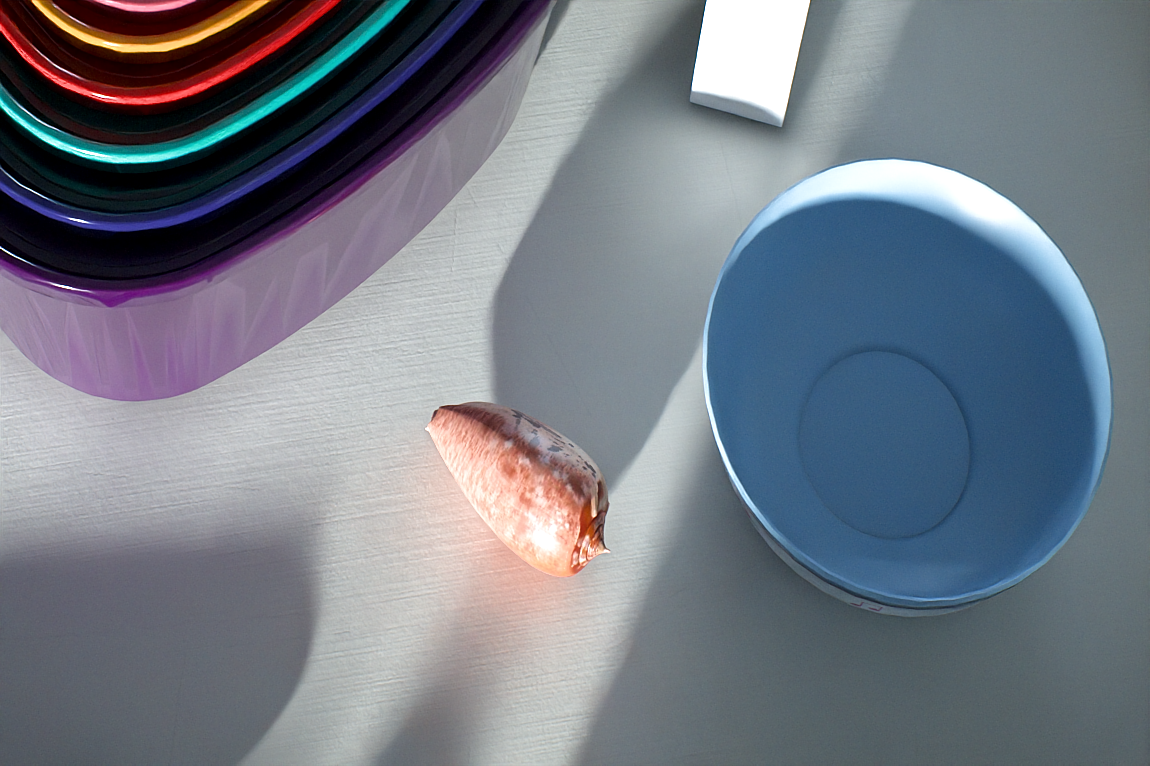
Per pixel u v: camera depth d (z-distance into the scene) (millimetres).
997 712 765
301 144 731
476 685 762
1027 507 775
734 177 828
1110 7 856
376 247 787
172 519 778
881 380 799
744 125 835
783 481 780
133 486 782
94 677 759
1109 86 845
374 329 804
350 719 757
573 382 800
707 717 761
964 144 836
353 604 770
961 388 796
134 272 725
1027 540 767
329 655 764
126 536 776
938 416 795
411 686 762
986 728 763
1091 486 748
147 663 761
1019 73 846
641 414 796
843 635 772
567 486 757
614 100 837
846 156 832
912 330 802
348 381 797
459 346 803
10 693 757
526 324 806
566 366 802
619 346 805
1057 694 768
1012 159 834
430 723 758
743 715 762
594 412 796
